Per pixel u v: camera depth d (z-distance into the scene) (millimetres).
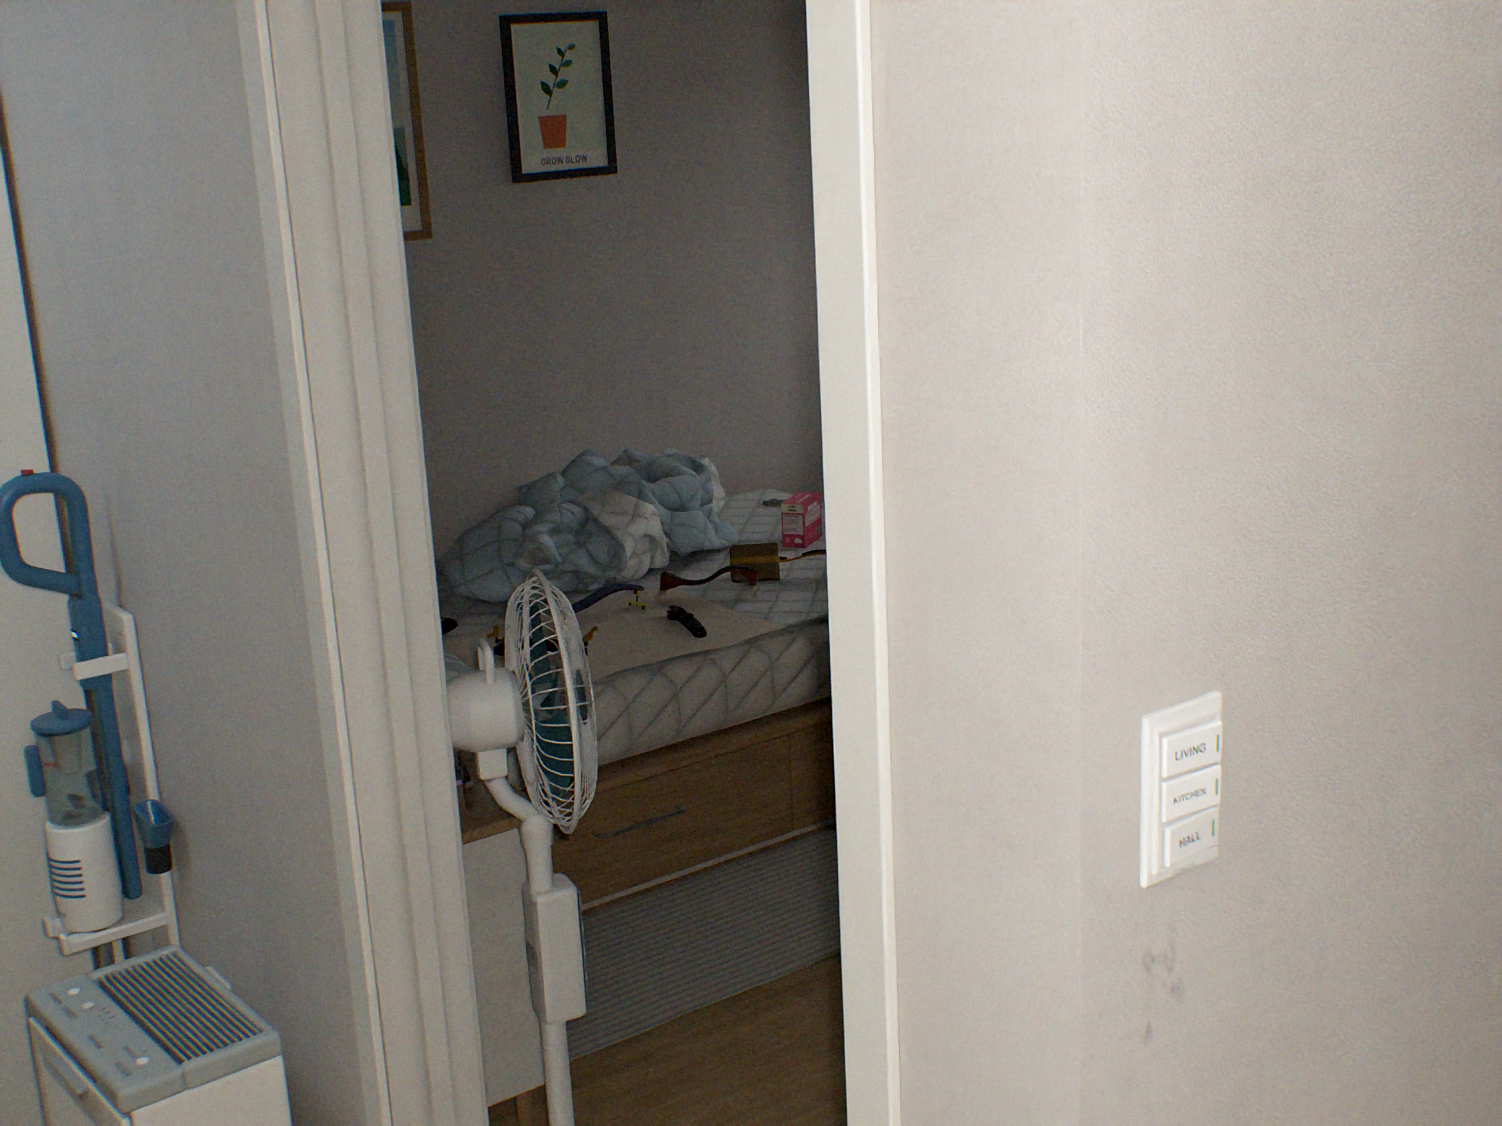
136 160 2345
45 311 2787
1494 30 1292
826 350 1290
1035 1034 1276
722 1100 3132
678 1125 3066
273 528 2222
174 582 2558
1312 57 1186
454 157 4602
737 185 5112
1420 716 1403
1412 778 1413
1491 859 1503
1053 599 1176
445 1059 2310
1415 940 1460
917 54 1176
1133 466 1162
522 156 4697
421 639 2189
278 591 2250
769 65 5097
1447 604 1395
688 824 3937
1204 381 1185
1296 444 1252
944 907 1329
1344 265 1245
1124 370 1140
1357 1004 1429
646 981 3532
